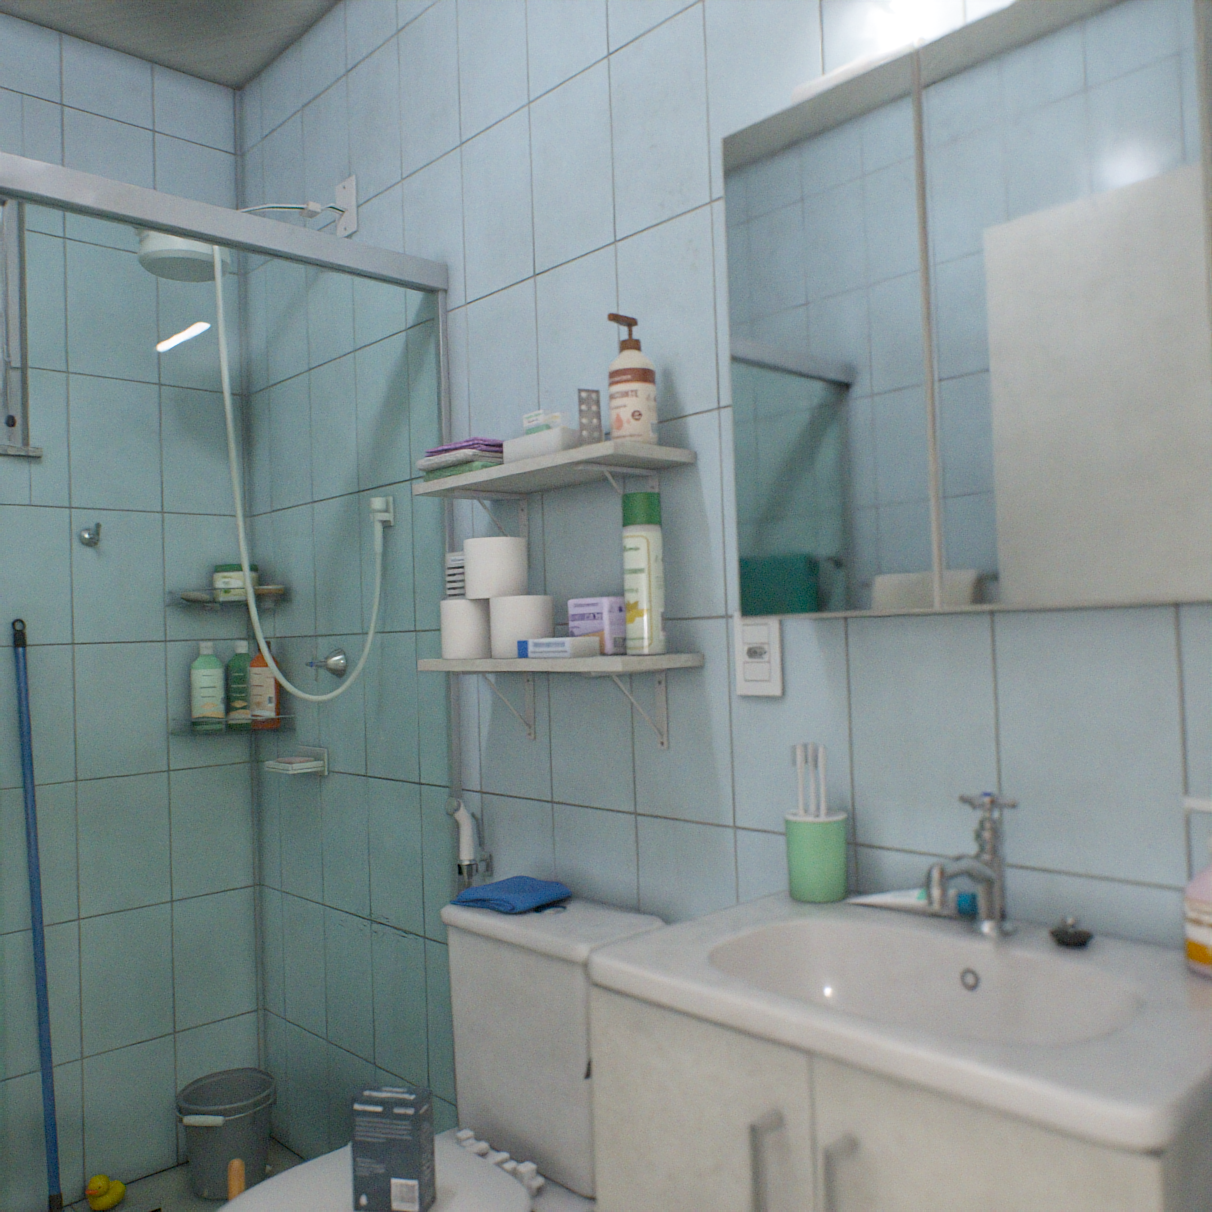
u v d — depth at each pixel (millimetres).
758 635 1508
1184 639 1113
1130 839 1153
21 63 2374
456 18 2040
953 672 1302
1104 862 1173
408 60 2158
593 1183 1515
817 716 1447
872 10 1379
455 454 1746
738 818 1548
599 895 1763
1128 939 1149
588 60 1770
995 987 1139
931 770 1324
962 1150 857
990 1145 840
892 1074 886
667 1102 1093
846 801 1414
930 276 1160
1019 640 1241
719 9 1564
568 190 1808
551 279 1842
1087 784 1186
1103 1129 764
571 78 1804
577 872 1802
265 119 2616
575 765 1804
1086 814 1187
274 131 2582
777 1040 975
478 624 1770
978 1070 833
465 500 2027
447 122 2062
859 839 1400
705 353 1588
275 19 2414
